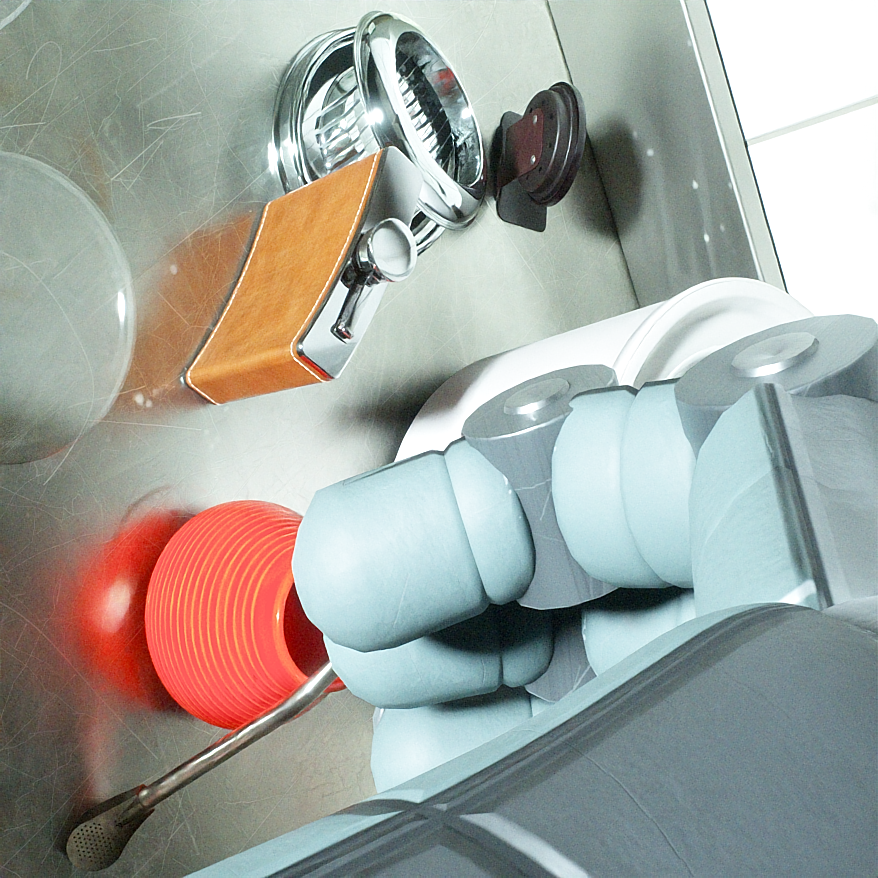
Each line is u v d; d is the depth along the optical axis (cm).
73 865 58.6
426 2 73.1
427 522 11.3
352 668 13.5
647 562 10.7
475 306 73.9
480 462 11.4
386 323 70.2
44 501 58.7
